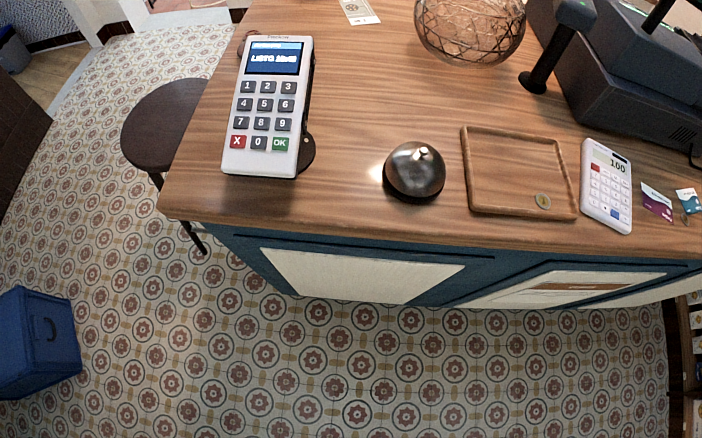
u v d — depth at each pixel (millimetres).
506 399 1046
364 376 1103
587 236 351
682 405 848
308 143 399
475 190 372
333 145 407
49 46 2138
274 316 1201
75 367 1014
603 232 354
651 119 382
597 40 374
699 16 960
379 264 532
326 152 402
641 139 437
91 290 1214
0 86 1194
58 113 1742
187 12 2231
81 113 1725
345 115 431
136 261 1286
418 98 449
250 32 528
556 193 373
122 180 1480
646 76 340
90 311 1170
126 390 1034
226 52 501
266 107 294
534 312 1200
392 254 485
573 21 334
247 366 1111
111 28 2067
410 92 455
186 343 1139
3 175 1322
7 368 747
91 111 1727
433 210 366
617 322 1157
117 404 1003
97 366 1065
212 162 395
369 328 1184
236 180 382
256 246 520
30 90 1903
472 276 618
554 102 461
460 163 397
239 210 364
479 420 1015
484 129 407
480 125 429
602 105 389
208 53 1940
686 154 431
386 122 426
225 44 1982
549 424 984
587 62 397
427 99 449
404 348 1149
